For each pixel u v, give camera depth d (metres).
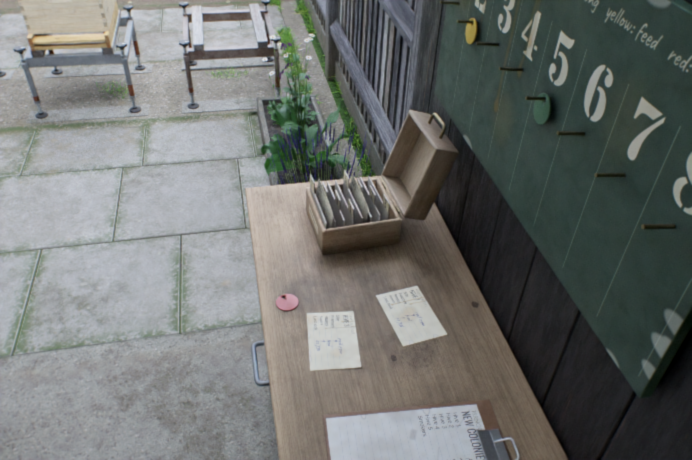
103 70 4.095
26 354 2.280
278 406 1.142
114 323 2.409
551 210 1.007
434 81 1.573
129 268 2.650
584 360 1.005
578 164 0.916
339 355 1.236
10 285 2.552
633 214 0.803
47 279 2.585
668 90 0.719
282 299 1.349
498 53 1.140
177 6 5.046
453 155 1.383
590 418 1.007
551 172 0.995
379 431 1.102
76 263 2.664
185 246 2.770
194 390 2.177
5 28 4.576
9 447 1.995
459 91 1.346
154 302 2.500
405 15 2.376
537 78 1.009
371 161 3.280
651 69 0.743
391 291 1.382
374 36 2.975
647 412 0.861
